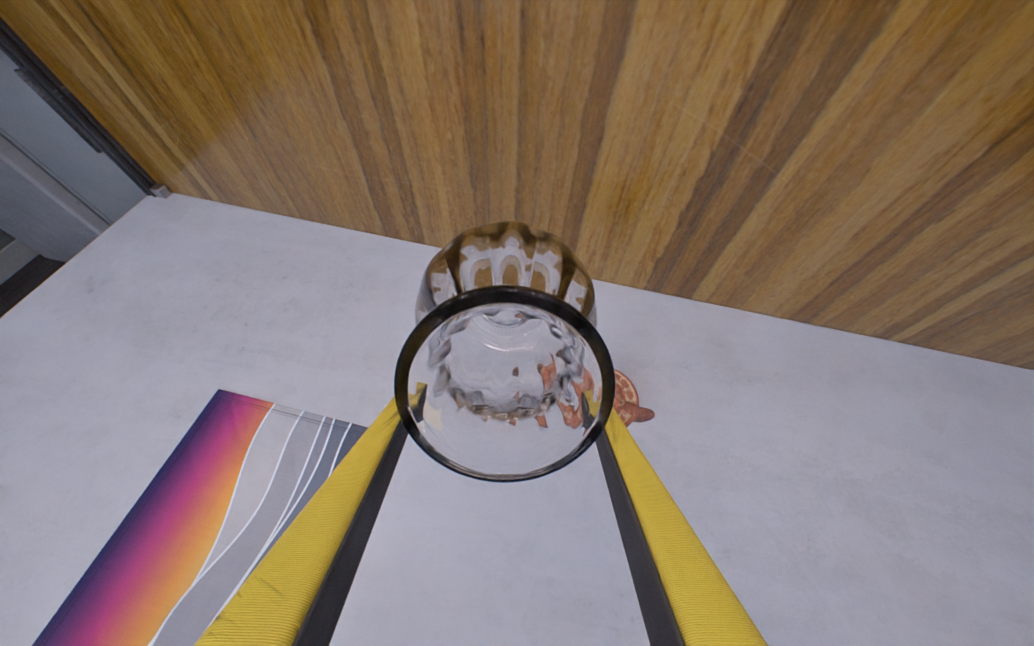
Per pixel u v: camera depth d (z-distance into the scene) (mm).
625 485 90
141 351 493
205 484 409
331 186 550
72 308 525
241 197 623
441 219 552
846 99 316
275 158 531
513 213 509
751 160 376
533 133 407
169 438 435
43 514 390
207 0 374
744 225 439
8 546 374
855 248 429
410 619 353
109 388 465
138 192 1009
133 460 421
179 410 452
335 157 503
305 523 73
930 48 278
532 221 513
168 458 422
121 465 417
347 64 394
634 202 449
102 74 482
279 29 381
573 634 350
